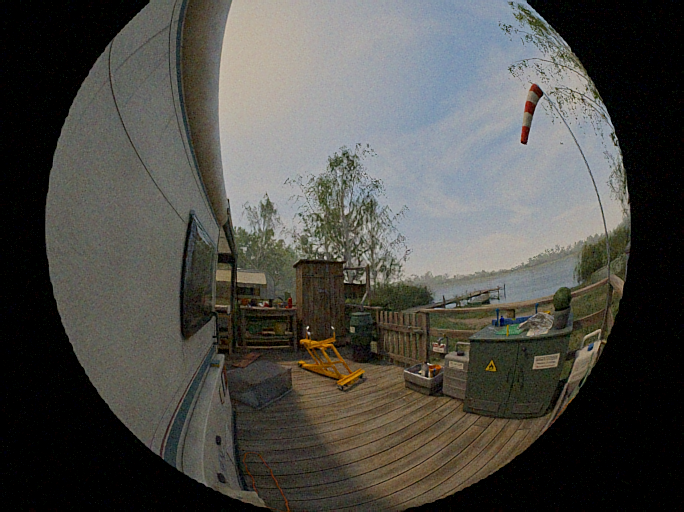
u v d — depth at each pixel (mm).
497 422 558
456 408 1013
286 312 3388
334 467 553
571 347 1045
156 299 405
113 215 210
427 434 784
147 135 284
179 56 260
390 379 1948
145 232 356
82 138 70
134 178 274
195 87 400
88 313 95
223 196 1222
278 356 2901
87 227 127
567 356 476
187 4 121
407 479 335
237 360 2437
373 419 1143
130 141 222
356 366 2505
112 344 141
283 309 3357
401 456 599
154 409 172
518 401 541
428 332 2012
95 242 151
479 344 1062
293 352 3192
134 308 272
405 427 954
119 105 140
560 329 540
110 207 197
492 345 962
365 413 1255
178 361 475
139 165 284
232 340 3109
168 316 478
